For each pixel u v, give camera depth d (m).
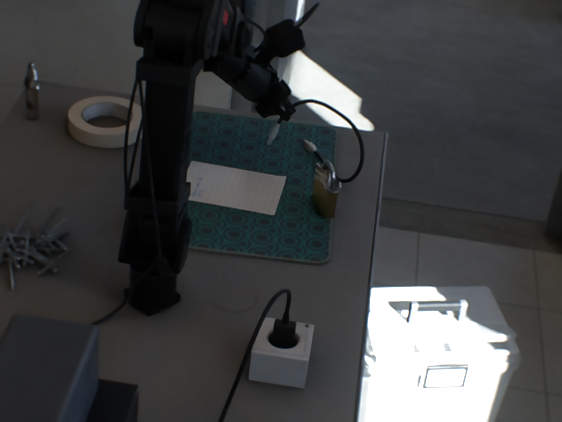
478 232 3.435
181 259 1.490
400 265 3.264
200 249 1.643
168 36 1.356
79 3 3.123
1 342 1.174
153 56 1.374
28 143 1.825
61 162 1.791
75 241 1.634
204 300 1.558
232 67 1.685
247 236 1.678
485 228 3.456
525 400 2.868
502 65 4.335
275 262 1.641
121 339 1.479
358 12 4.582
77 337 1.191
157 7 1.361
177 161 1.434
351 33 4.424
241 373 1.343
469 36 4.508
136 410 1.282
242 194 1.762
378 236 3.366
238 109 3.344
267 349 1.423
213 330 1.510
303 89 4.031
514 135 3.921
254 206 1.739
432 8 4.683
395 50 4.346
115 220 1.683
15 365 1.149
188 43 1.355
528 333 3.079
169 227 1.471
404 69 4.229
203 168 1.809
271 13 3.263
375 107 3.980
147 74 1.376
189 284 1.582
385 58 4.285
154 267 1.484
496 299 3.183
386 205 3.501
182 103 1.398
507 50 4.442
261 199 1.756
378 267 3.246
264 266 1.631
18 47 3.219
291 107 1.813
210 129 1.907
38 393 1.121
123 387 1.267
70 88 1.976
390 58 4.289
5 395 1.114
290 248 1.665
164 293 1.513
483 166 3.739
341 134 1.945
